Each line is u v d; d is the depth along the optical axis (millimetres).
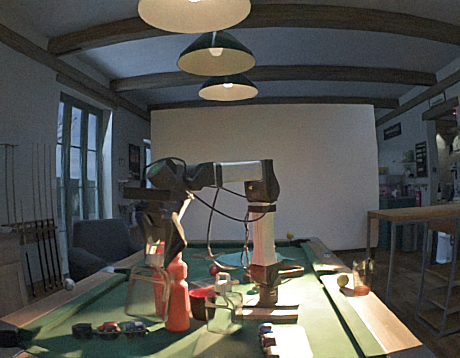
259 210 977
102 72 4118
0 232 1900
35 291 2465
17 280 1857
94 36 2741
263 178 959
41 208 2833
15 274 1847
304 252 1892
